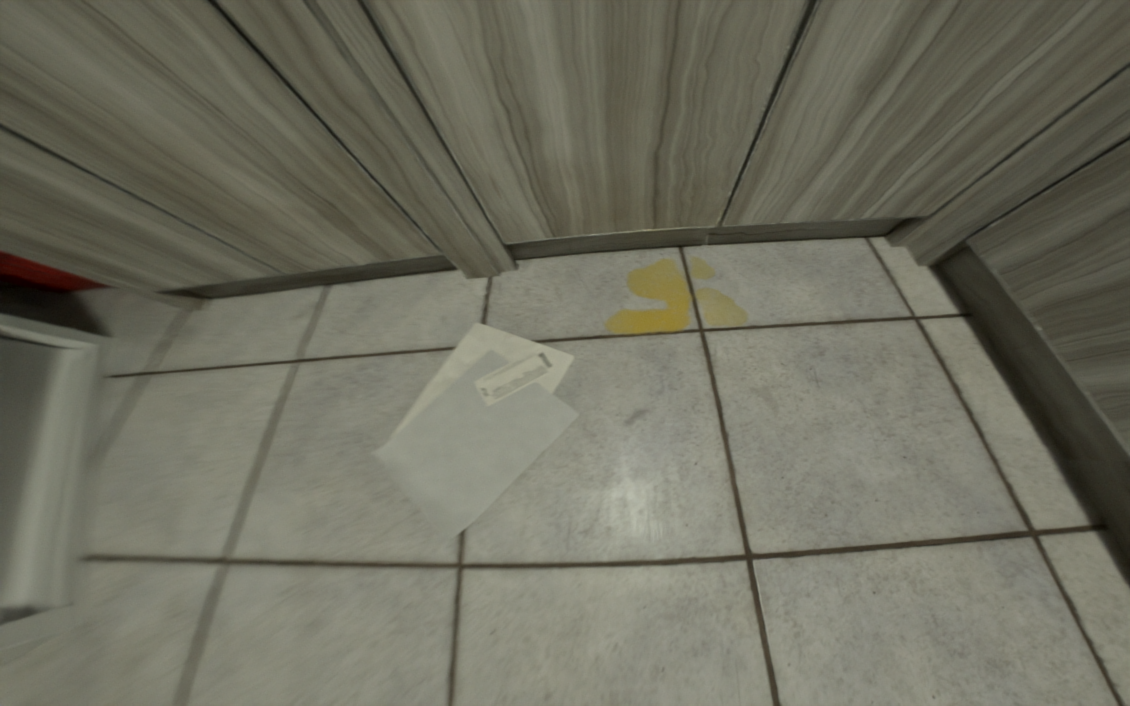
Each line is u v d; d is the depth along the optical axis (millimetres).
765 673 295
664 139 315
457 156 320
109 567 378
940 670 282
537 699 298
